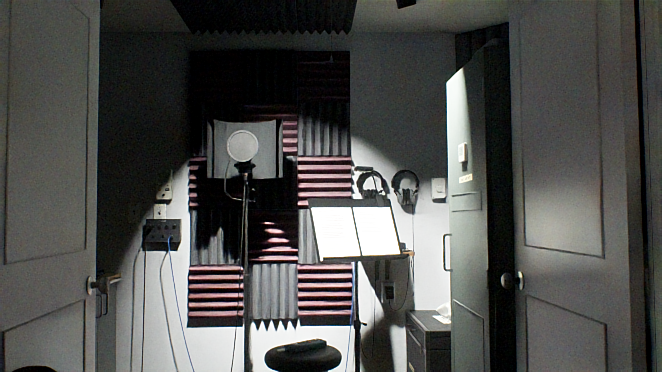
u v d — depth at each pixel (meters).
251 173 3.112
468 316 2.373
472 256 2.311
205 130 3.345
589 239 1.484
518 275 1.981
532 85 1.864
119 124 3.366
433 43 3.445
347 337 3.341
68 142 1.760
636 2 1.956
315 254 3.344
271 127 3.061
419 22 3.266
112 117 3.367
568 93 1.602
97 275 3.132
